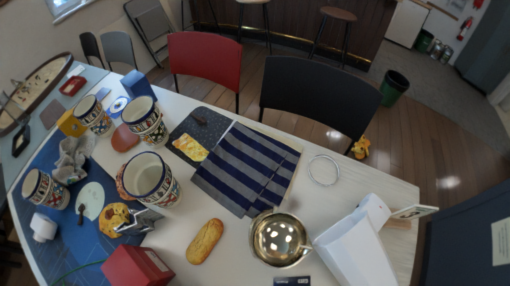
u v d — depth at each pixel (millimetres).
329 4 1463
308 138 1312
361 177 363
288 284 251
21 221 276
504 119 1415
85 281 231
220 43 644
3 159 402
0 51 525
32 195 225
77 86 595
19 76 746
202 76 794
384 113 1447
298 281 254
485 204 417
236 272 271
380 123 1379
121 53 920
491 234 317
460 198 897
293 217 271
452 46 2025
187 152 402
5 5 412
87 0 1080
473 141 1207
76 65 767
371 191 342
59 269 232
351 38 1623
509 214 255
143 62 1803
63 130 395
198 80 1740
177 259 283
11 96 689
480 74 1616
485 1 995
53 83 649
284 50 2046
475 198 495
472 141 1208
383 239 280
